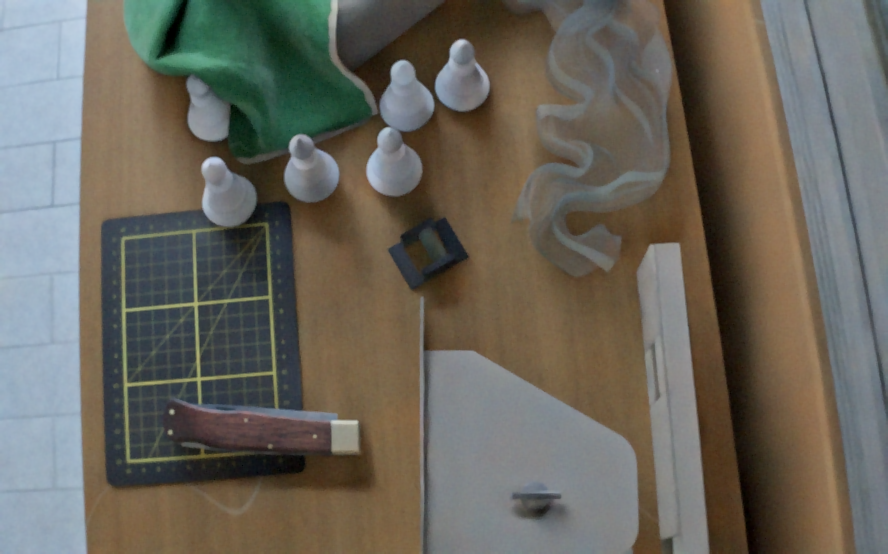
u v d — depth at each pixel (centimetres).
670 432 66.3
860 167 54.4
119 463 71.8
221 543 70.6
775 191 68.4
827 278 58.8
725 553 69.9
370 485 71.5
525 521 67.0
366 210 76.4
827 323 59.1
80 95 162.4
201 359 73.6
